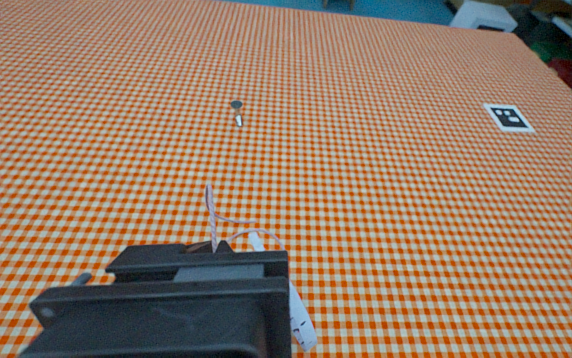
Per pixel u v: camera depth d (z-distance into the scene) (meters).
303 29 0.637
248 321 0.079
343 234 0.329
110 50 0.506
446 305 0.291
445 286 0.303
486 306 0.295
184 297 0.086
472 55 0.648
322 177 0.378
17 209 0.305
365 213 0.350
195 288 0.088
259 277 0.096
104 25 0.556
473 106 0.520
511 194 0.396
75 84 0.440
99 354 0.071
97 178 0.340
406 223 0.347
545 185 0.414
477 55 0.650
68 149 0.361
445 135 0.460
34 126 0.379
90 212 0.312
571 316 0.298
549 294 0.310
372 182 0.382
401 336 0.268
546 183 0.417
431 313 0.284
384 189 0.377
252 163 0.380
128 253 0.110
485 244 0.341
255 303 0.086
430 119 0.482
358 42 0.627
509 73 0.614
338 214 0.345
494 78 0.593
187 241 0.303
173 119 0.415
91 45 0.509
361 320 0.273
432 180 0.396
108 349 0.071
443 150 0.437
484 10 1.986
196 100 0.447
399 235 0.336
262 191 0.354
